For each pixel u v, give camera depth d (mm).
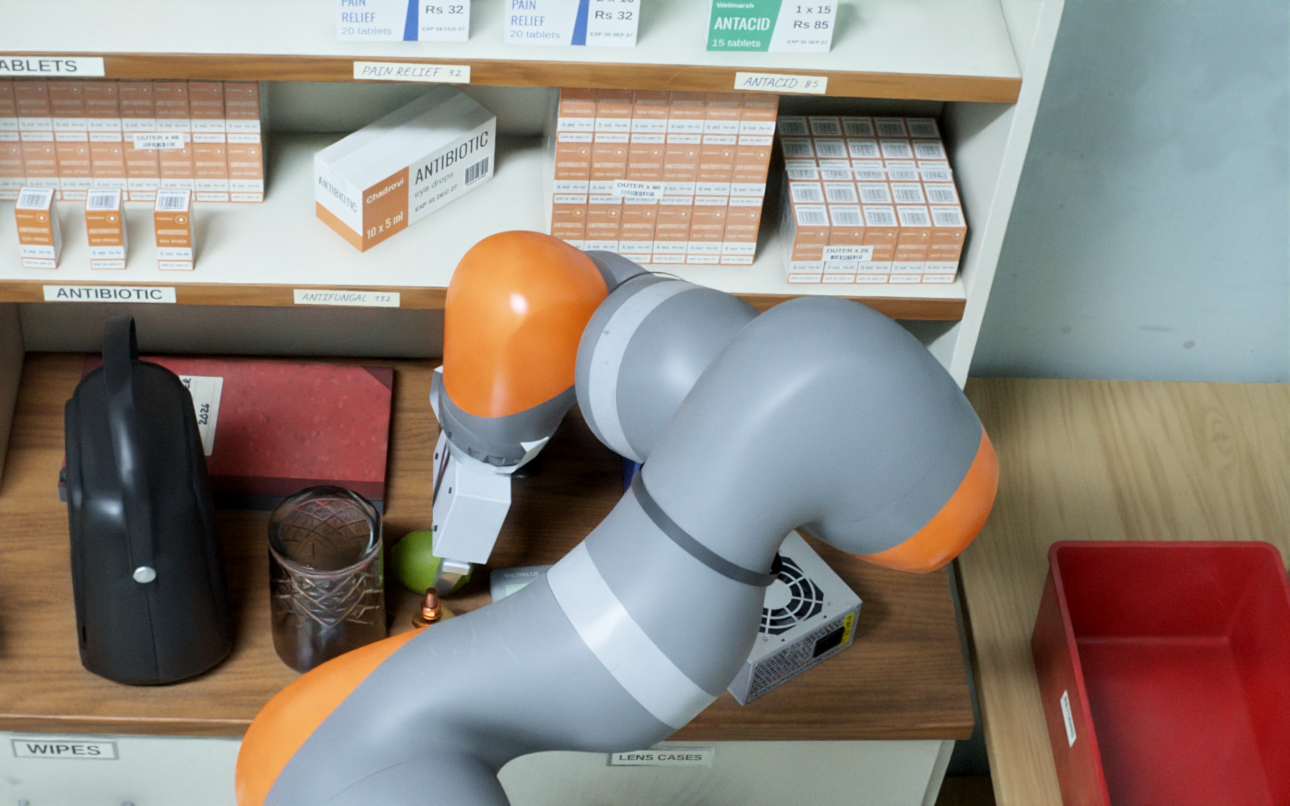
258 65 1655
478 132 1880
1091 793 1799
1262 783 1927
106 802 1964
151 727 1863
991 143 1802
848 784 2000
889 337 1376
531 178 1940
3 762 1911
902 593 2020
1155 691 1991
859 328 1369
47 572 1953
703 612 1388
